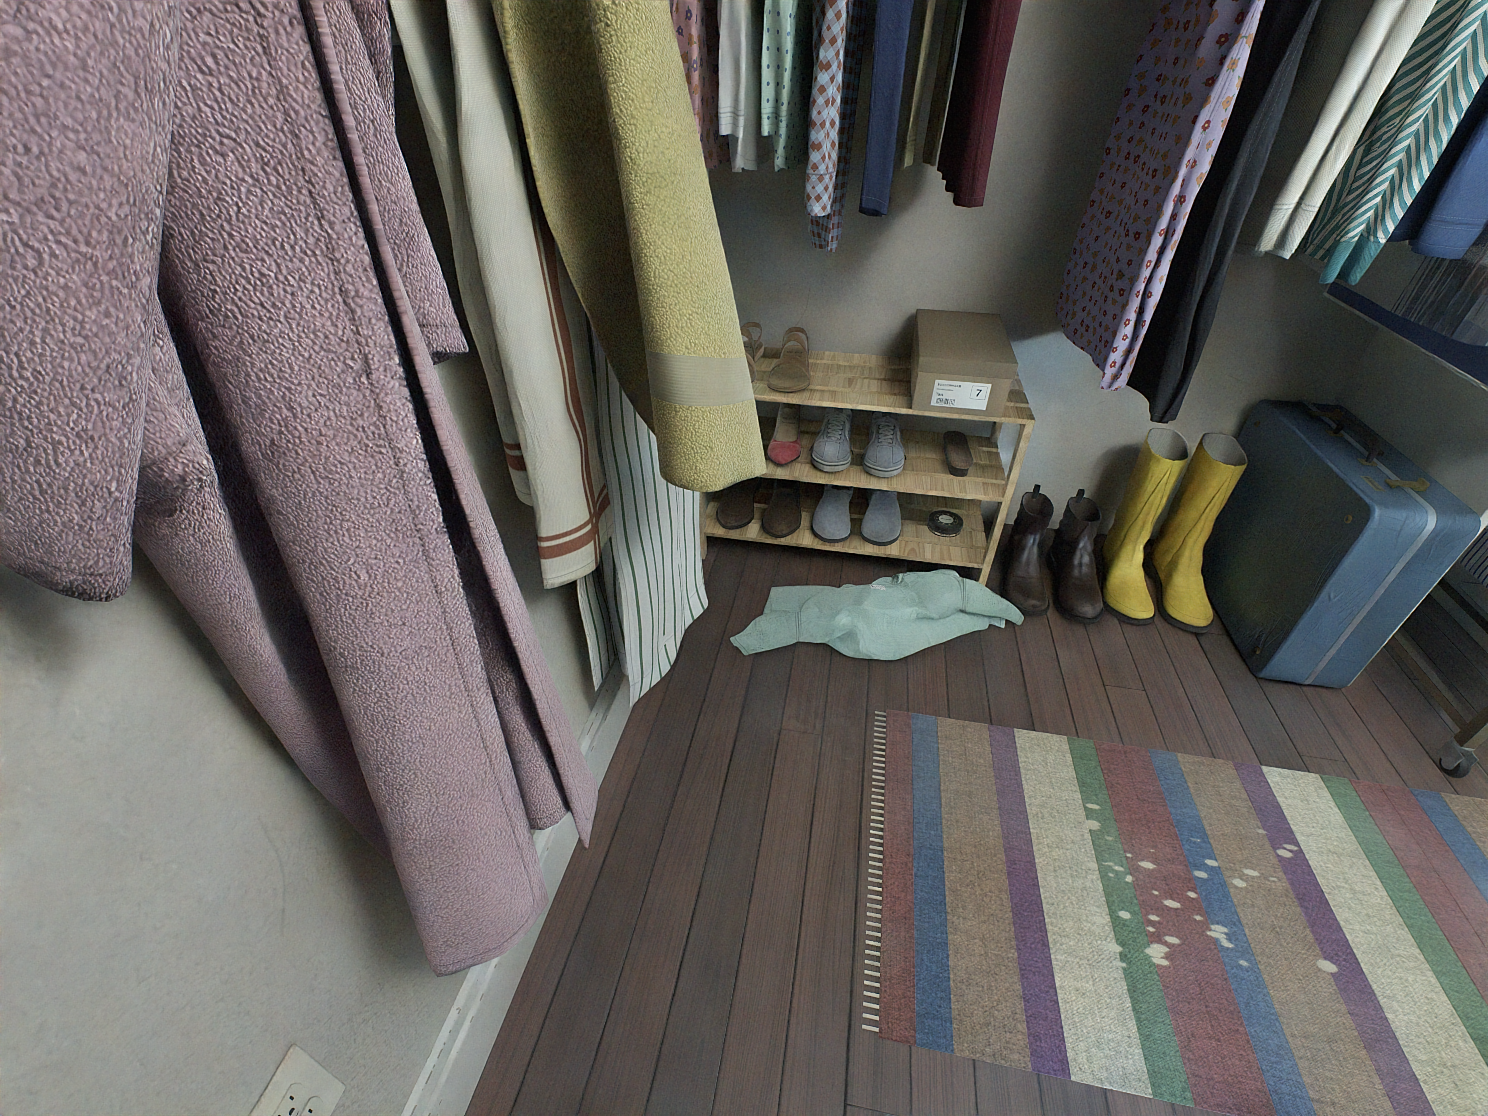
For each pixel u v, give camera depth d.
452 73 0.491
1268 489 1.450
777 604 1.588
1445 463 1.231
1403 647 1.362
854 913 1.030
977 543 1.659
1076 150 1.344
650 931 1.005
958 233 1.472
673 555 1.025
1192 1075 0.866
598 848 1.109
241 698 0.458
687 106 0.507
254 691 0.415
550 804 0.573
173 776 0.416
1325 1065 0.876
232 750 0.456
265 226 0.266
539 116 0.524
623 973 0.959
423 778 0.437
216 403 0.348
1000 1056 0.880
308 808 0.532
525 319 0.561
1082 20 1.225
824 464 1.522
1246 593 1.482
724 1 0.906
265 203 0.263
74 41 0.191
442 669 0.415
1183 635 1.534
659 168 0.484
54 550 0.256
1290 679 1.391
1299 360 1.500
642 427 0.835
